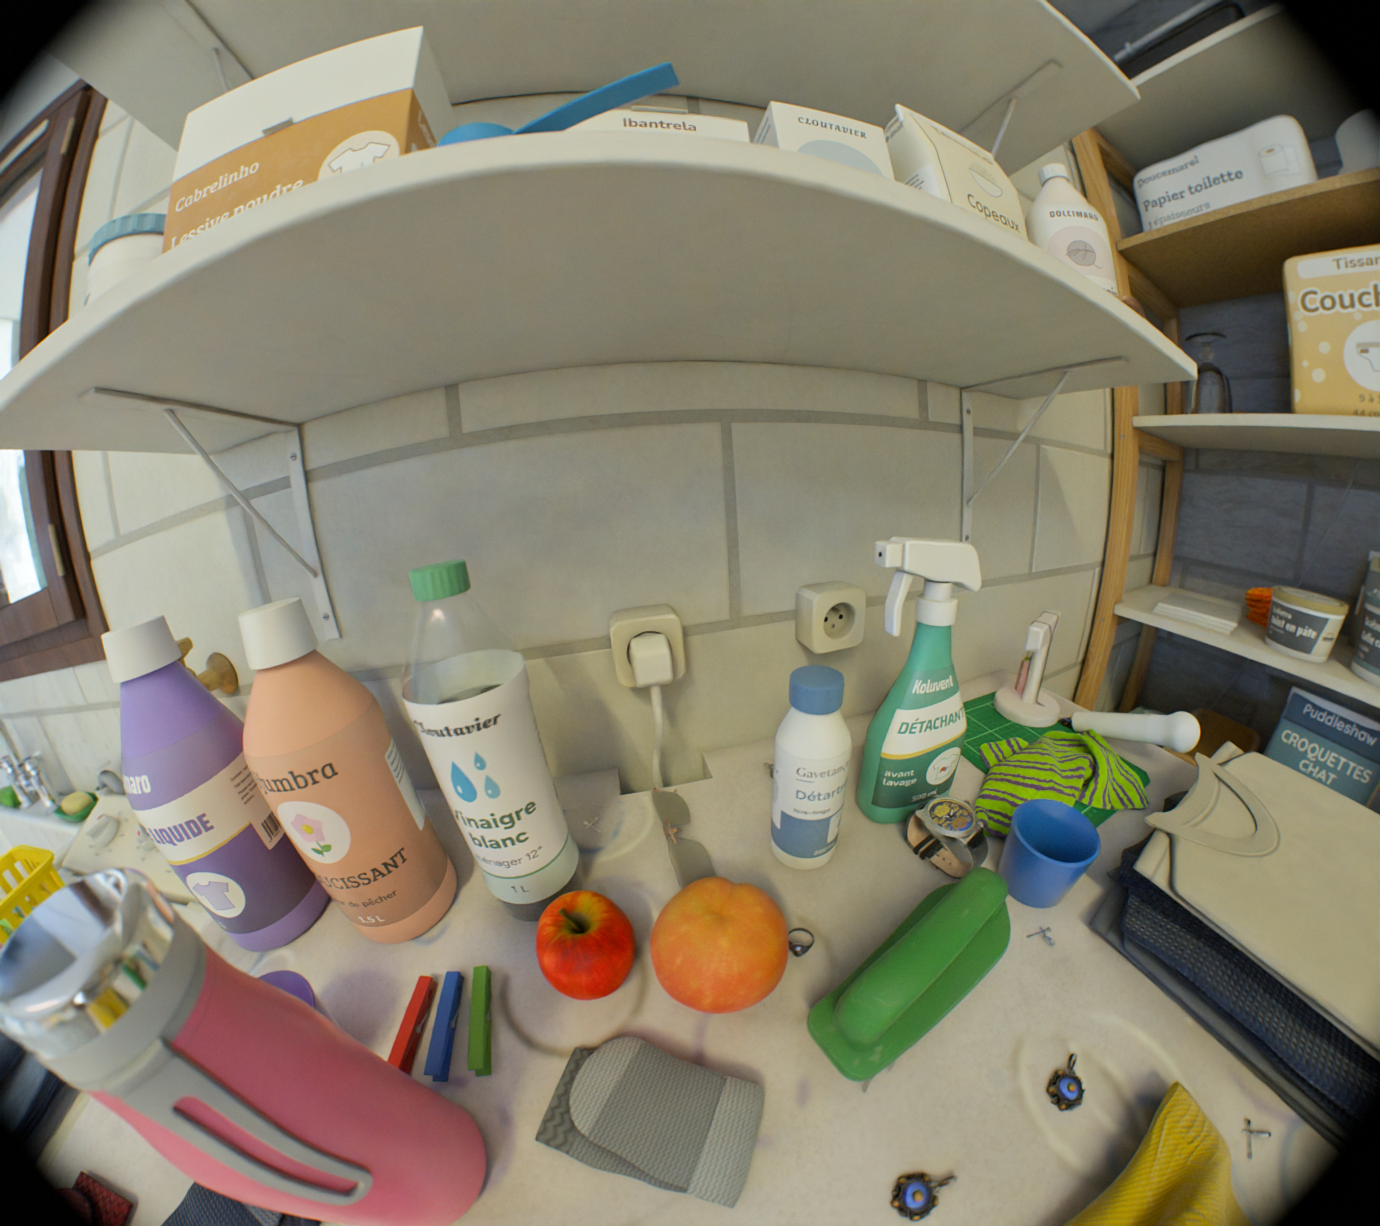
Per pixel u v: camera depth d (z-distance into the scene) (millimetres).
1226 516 431
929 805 258
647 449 348
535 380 310
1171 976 94
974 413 406
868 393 374
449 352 226
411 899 214
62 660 208
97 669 239
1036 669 394
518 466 328
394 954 199
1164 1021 80
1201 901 95
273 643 167
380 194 78
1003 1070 105
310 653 193
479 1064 132
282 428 249
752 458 370
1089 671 583
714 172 100
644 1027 170
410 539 323
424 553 329
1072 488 478
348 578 317
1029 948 165
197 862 139
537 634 373
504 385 306
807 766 244
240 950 159
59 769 228
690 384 339
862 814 322
